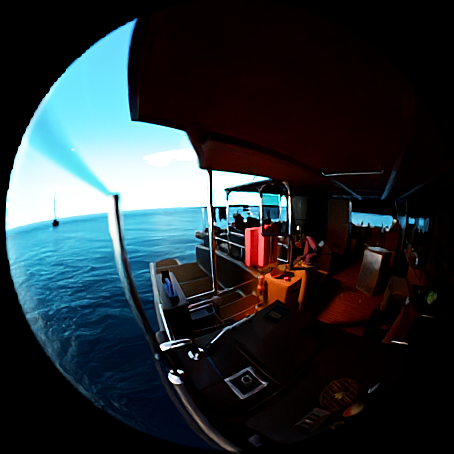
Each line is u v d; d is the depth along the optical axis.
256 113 0.512
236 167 1.499
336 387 0.159
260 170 1.636
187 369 0.374
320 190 3.380
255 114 0.521
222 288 3.977
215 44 0.140
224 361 0.443
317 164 1.212
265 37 0.109
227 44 0.143
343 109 0.339
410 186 0.952
